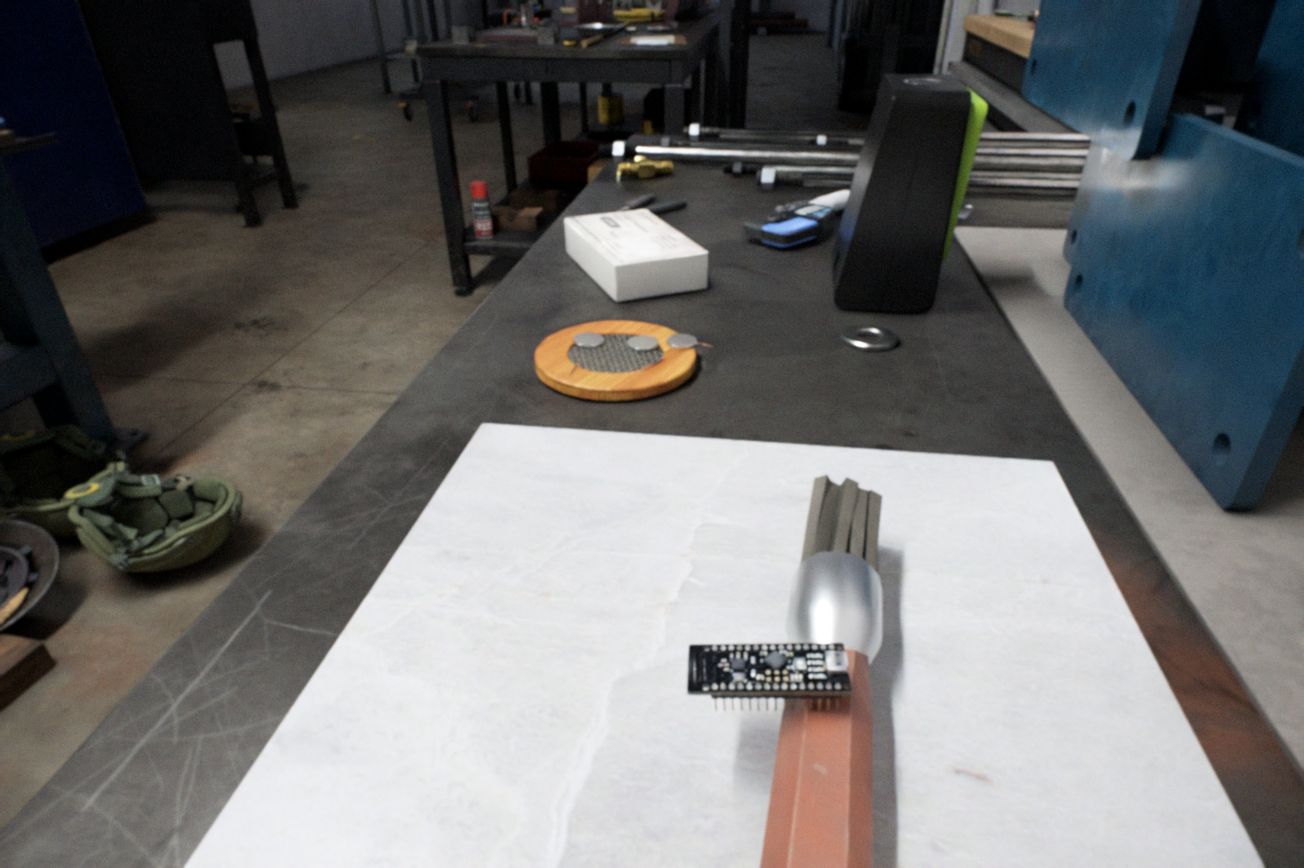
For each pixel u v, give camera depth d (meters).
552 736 0.266
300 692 0.285
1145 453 0.410
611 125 5.098
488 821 0.240
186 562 1.686
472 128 6.155
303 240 3.741
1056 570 0.336
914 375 0.496
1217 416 0.377
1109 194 0.516
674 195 0.872
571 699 0.279
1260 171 0.358
